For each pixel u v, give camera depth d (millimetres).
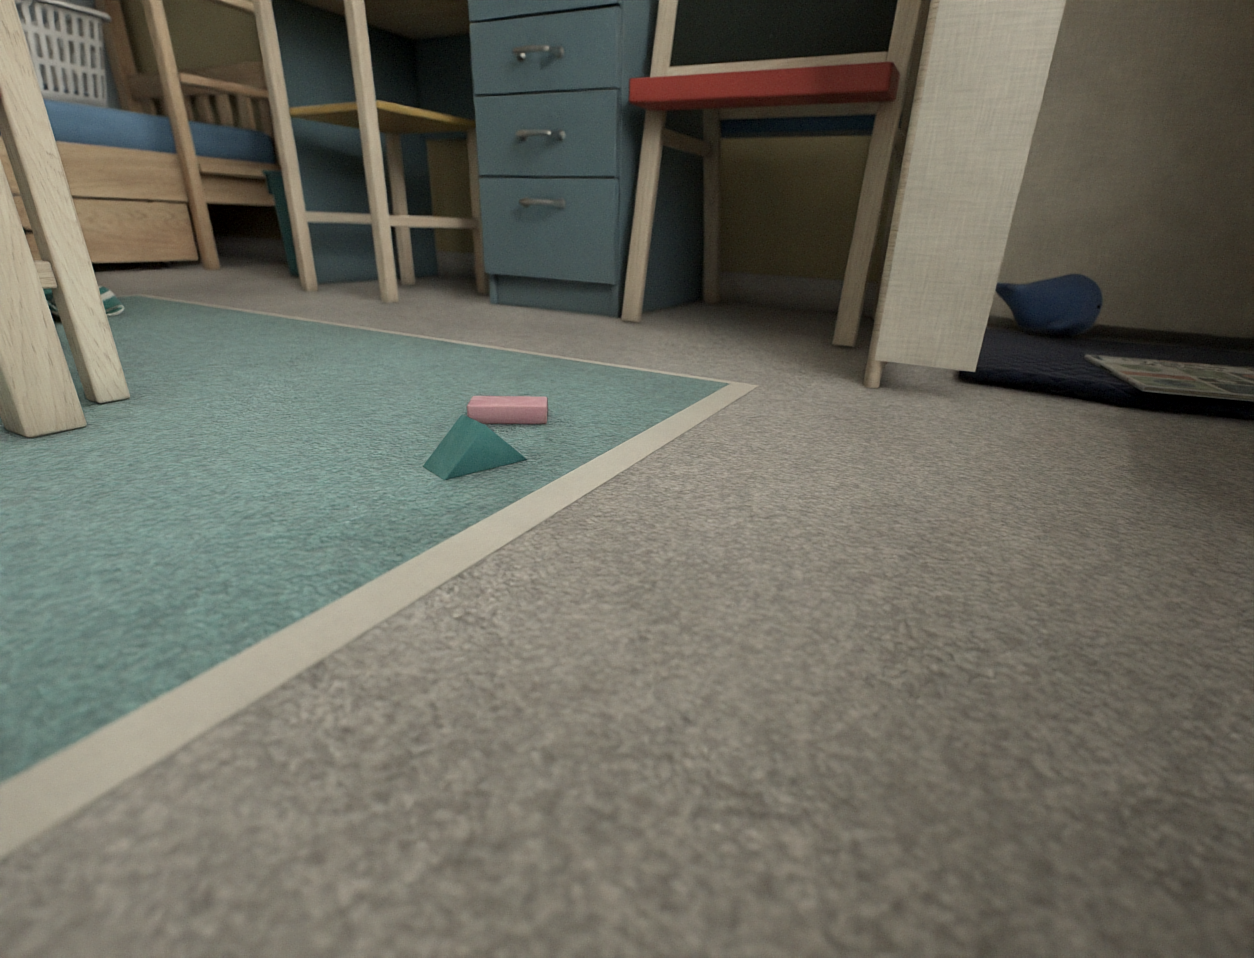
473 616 342
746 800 238
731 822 229
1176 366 934
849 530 459
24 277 527
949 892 208
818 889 207
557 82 1296
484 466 524
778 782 247
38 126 569
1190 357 1099
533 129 1355
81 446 542
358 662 303
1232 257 1271
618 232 1364
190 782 237
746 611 356
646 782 244
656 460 579
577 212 1373
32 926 188
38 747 243
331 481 493
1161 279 1333
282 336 1046
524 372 870
